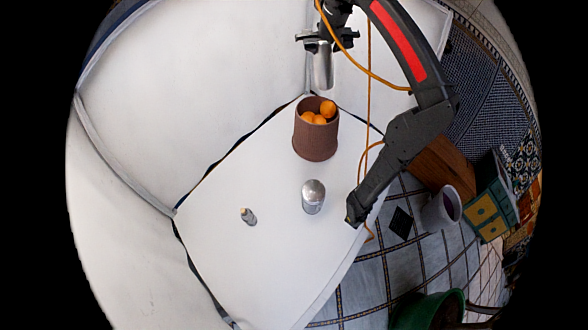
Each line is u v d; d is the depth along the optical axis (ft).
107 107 0.372
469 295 1.806
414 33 0.349
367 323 2.528
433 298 1.708
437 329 1.067
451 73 2.692
